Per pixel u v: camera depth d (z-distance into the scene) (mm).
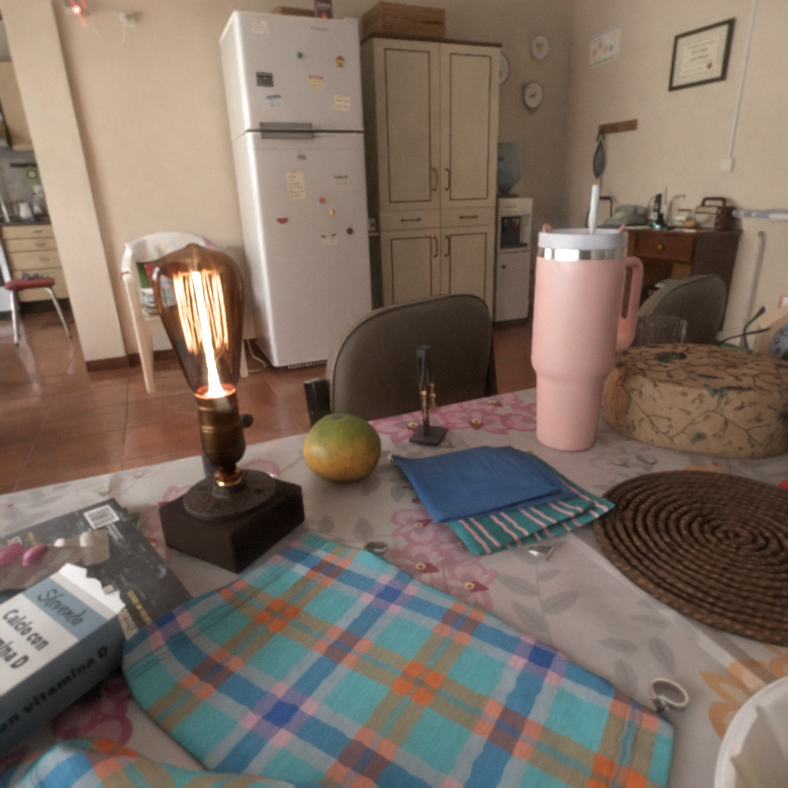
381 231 3628
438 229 3780
